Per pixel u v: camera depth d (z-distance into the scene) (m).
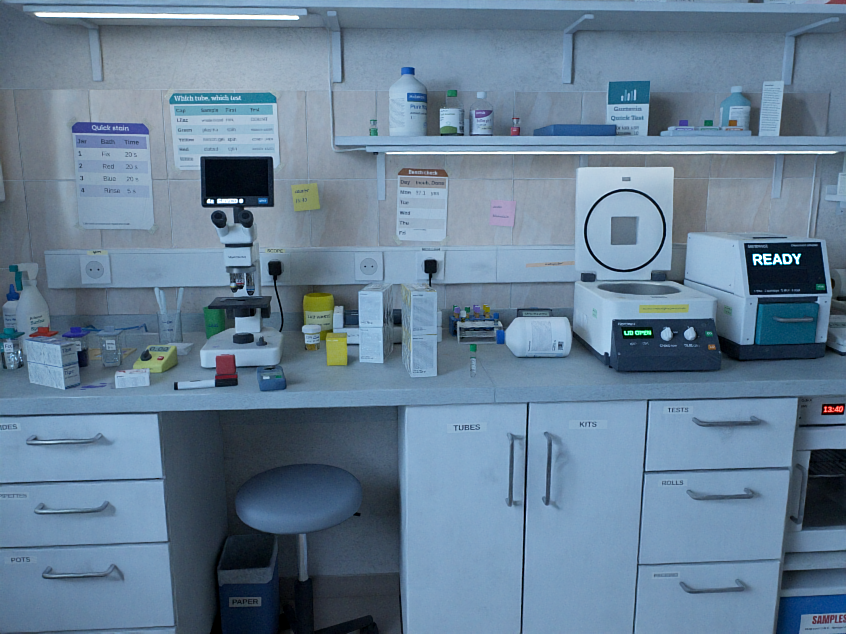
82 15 1.718
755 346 1.744
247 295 1.851
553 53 2.018
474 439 1.595
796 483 1.752
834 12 1.804
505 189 2.078
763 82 2.075
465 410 1.580
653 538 1.676
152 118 1.972
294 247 2.052
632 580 1.694
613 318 1.676
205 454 1.948
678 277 2.128
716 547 1.692
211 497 2.010
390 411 2.145
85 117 1.960
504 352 1.857
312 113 1.999
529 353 1.770
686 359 1.644
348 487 1.834
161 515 1.581
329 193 2.045
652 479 1.645
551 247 2.084
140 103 1.962
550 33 2.007
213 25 1.930
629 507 1.655
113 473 1.554
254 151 2.005
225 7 1.720
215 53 1.957
